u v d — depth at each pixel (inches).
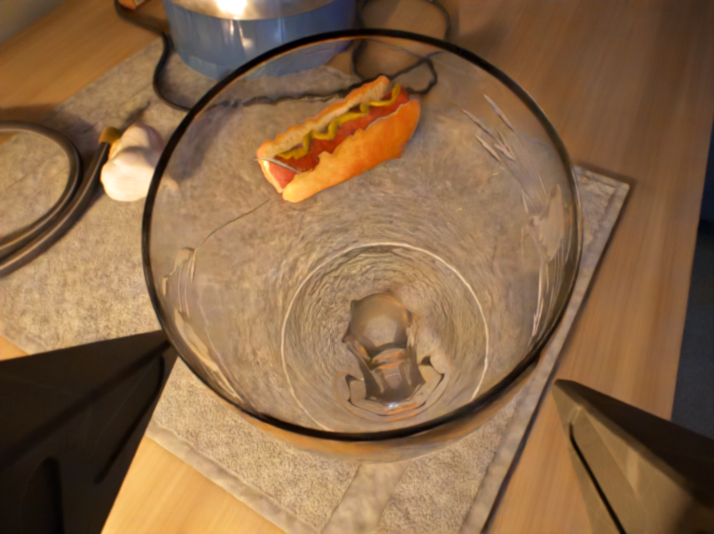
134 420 3.24
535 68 23.73
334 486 13.25
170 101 21.76
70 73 23.51
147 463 13.74
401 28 25.62
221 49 21.27
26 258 16.98
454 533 12.63
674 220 18.55
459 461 13.60
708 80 23.22
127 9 26.62
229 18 20.17
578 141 20.92
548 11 26.52
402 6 26.79
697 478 2.54
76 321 16.01
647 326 16.10
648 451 2.82
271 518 12.82
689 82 23.14
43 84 23.05
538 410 14.57
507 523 12.92
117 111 21.75
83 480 2.56
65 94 22.65
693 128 21.38
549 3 26.96
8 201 18.85
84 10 26.56
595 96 22.57
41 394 2.48
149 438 14.12
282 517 12.83
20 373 2.71
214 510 13.09
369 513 12.89
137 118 21.49
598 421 3.31
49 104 22.26
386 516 12.85
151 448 13.97
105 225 18.21
